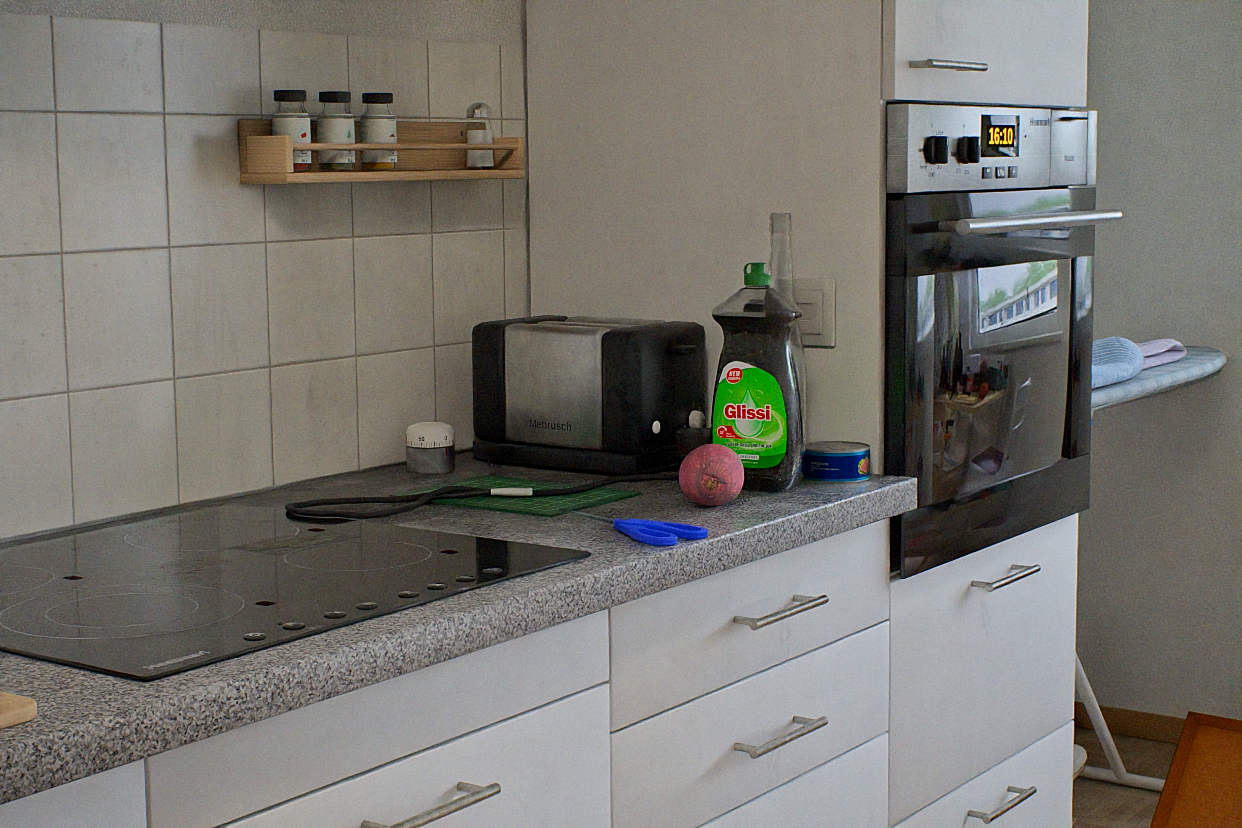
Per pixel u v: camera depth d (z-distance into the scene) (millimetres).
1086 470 2924
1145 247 4266
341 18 2434
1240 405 4182
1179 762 3339
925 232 2448
